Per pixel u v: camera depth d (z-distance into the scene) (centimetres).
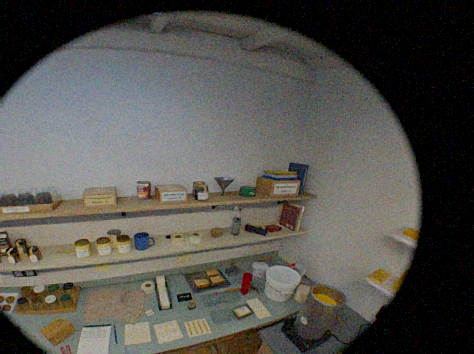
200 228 138.5
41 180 96.1
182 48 89.1
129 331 94.4
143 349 84.8
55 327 89.3
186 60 96.1
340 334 89.3
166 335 93.4
